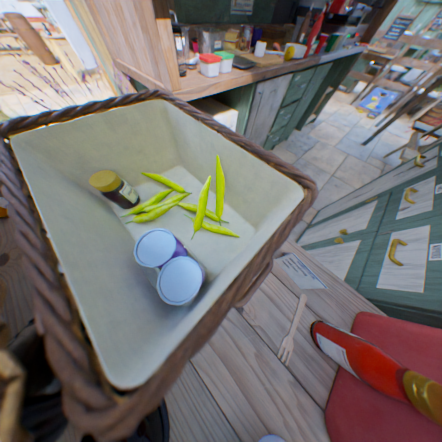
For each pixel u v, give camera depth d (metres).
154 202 0.335
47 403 0.079
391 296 0.299
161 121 0.303
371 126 2.506
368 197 0.716
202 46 0.674
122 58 0.595
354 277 0.410
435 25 3.414
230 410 0.194
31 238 0.102
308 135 2.162
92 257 0.140
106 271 0.142
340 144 2.088
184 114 0.248
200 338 0.078
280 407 0.199
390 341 0.199
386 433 0.147
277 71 0.779
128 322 0.117
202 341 0.079
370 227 0.525
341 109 2.824
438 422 0.112
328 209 1.066
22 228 0.103
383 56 2.349
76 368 0.070
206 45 0.657
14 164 0.149
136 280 0.180
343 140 2.160
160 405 0.187
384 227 0.469
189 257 0.179
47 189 0.162
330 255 0.587
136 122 0.270
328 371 0.222
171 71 0.430
